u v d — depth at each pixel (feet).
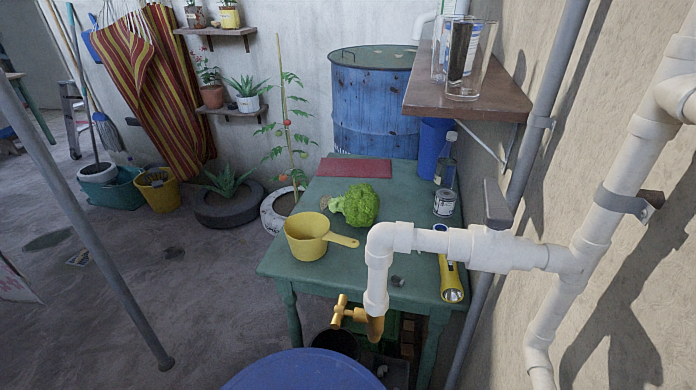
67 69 13.663
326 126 7.268
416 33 5.012
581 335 1.027
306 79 6.778
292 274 2.755
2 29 13.124
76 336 5.225
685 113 0.574
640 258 0.810
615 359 0.856
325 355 2.604
